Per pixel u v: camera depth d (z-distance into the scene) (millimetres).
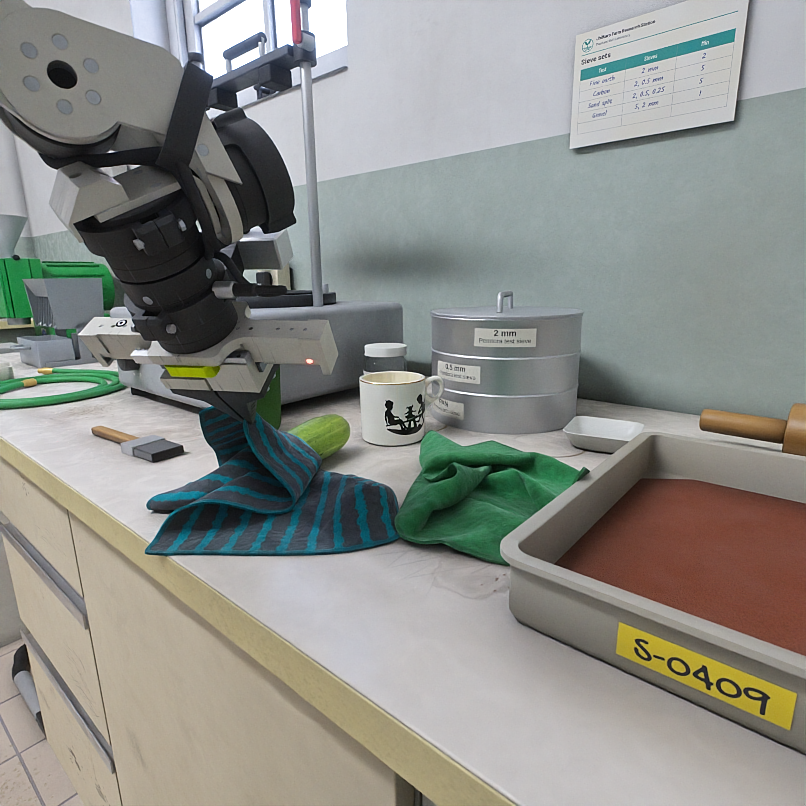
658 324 737
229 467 441
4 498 881
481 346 624
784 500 426
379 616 301
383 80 965
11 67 232
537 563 272
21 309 1625
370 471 525
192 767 517
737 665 219
